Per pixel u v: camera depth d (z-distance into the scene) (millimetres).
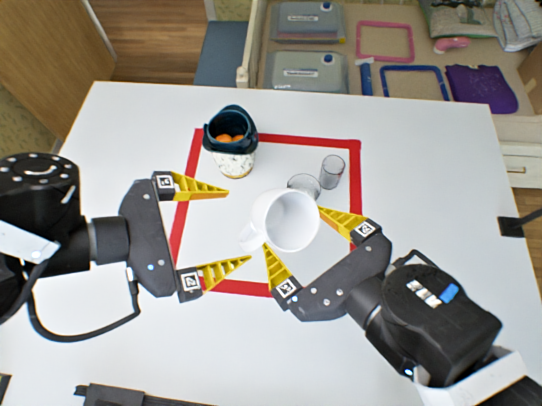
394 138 959
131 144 984
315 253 806
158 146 977
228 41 1843
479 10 1507
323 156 938
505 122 1336
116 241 290
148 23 2591
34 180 218
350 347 705
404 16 1654
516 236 795
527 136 1390
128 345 722
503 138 1420
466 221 830
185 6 2679
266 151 953
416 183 886
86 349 721
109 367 703
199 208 875
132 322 745
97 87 1105
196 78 1713
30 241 223
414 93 1405
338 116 1005
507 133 1385
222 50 1809
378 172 907
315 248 812
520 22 1482
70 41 1843
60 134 1814
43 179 222
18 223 216
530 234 1661
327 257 800
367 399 658
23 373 702
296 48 1566
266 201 401
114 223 296
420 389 215
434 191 873
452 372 186
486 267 773
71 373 699
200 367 697
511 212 837
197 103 1052
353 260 331
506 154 1487
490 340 191
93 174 939
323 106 1026
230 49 1810
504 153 1481
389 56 1489
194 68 2324
